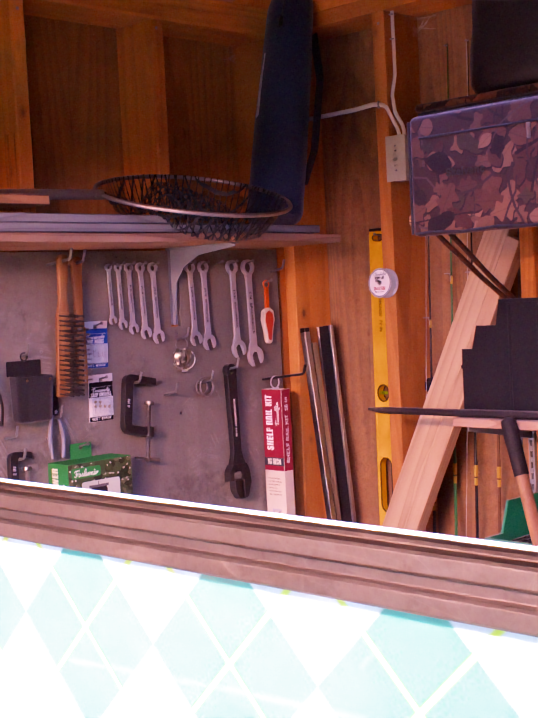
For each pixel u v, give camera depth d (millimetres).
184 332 3046
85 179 3016
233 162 3376
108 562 514
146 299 2958
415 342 3113
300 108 3019
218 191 2932
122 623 510
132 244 2679
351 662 420
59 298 2710
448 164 2389
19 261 2700
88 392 2829
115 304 2891
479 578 356
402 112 3075
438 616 367
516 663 372
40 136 2922
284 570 413
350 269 3336
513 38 2312
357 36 3261
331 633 426
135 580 502
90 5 2854
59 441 2777
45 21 2932
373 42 3046
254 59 3311
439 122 2397
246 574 426
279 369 3288
